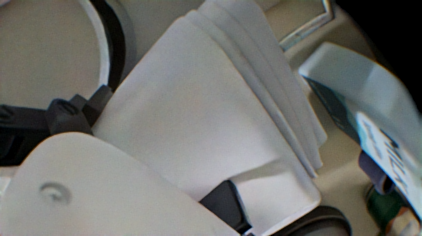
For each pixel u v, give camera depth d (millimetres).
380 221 230
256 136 103
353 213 294
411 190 94
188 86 78
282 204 198
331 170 245
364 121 114
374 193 238
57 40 137
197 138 104
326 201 281
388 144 96
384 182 204
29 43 135
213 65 70
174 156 113
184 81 76
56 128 66
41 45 138
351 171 242
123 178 53
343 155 227
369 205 252
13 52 138
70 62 151
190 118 92
